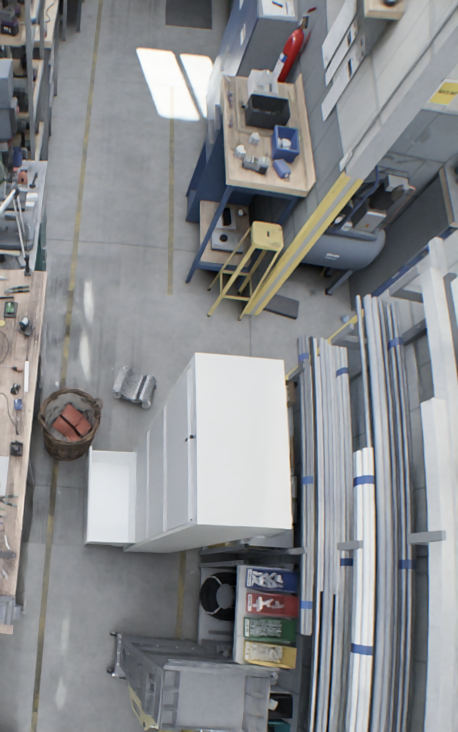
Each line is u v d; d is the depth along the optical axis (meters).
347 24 1.501
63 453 2.378
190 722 1.497
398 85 1.232
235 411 1.235
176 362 2.648
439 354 0.986
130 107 2.872
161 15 2.994
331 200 1.703
